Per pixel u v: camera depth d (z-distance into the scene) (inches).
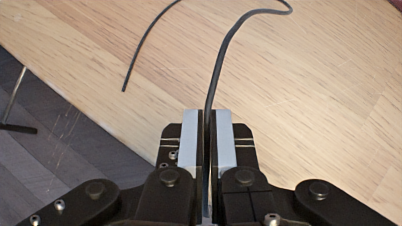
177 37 11.01
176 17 11.01
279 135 10.85
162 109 11.06
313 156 10.79
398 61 10.55
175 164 4.19
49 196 48.87
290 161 10.83
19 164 49.16
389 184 10.62
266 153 10.88
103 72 11.17
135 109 11.12
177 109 11.03
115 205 3.35
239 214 3.18
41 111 48.80
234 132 4.81
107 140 48.17
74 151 48.53
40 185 48.95
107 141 48.18
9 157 49.28
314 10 10.73
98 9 11.17
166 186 3.53
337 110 10.72
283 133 10.84
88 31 11.20
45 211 3.13
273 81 10.84
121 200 3.62
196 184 4.01
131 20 11.10
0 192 49.51
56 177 48.75
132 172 48.00
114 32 11.14
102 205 3.26
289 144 10.83
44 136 48.82
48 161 48.82
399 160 10.59
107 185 3.52
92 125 48.29
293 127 10.82
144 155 11.15
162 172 3.63
